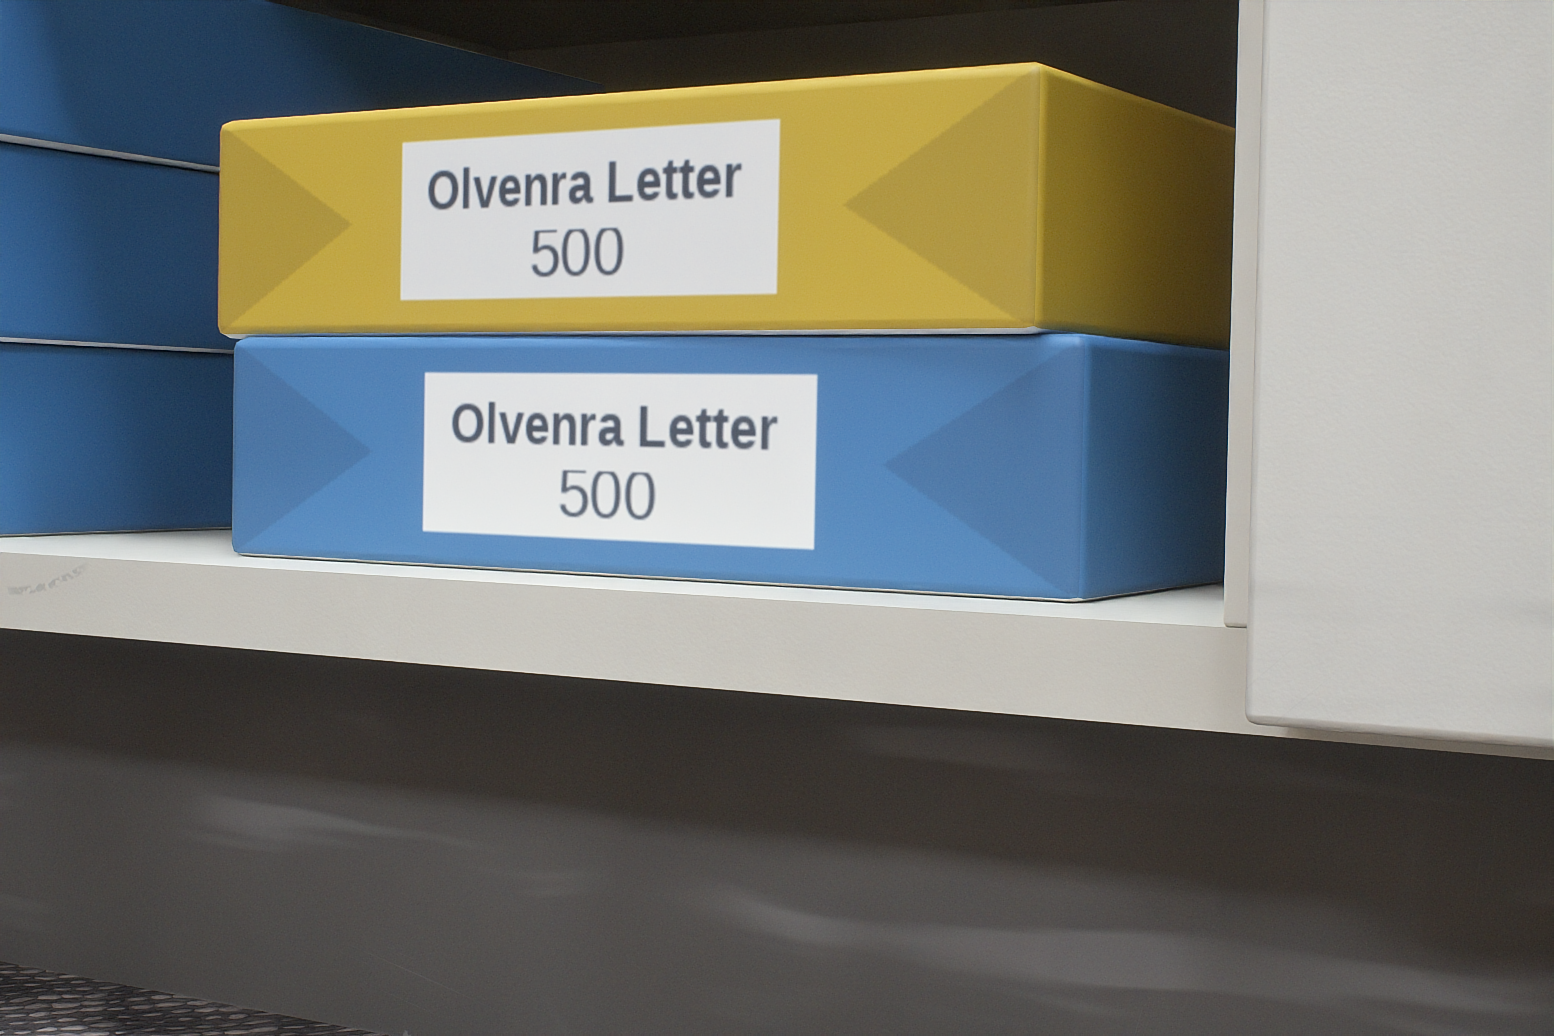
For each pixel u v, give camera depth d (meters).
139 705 0.618
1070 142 0.459
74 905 0.632
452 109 0.524
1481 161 0.359
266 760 0.595
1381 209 0.367
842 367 0.474
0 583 0.557
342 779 0.583
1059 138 0.455
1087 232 0.467
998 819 0.491
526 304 0.513
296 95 0.699
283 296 0.551
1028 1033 0.489
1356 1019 0.453
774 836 0.519
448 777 0.566
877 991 0.507
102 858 0.626
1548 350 0.354
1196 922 0.469
